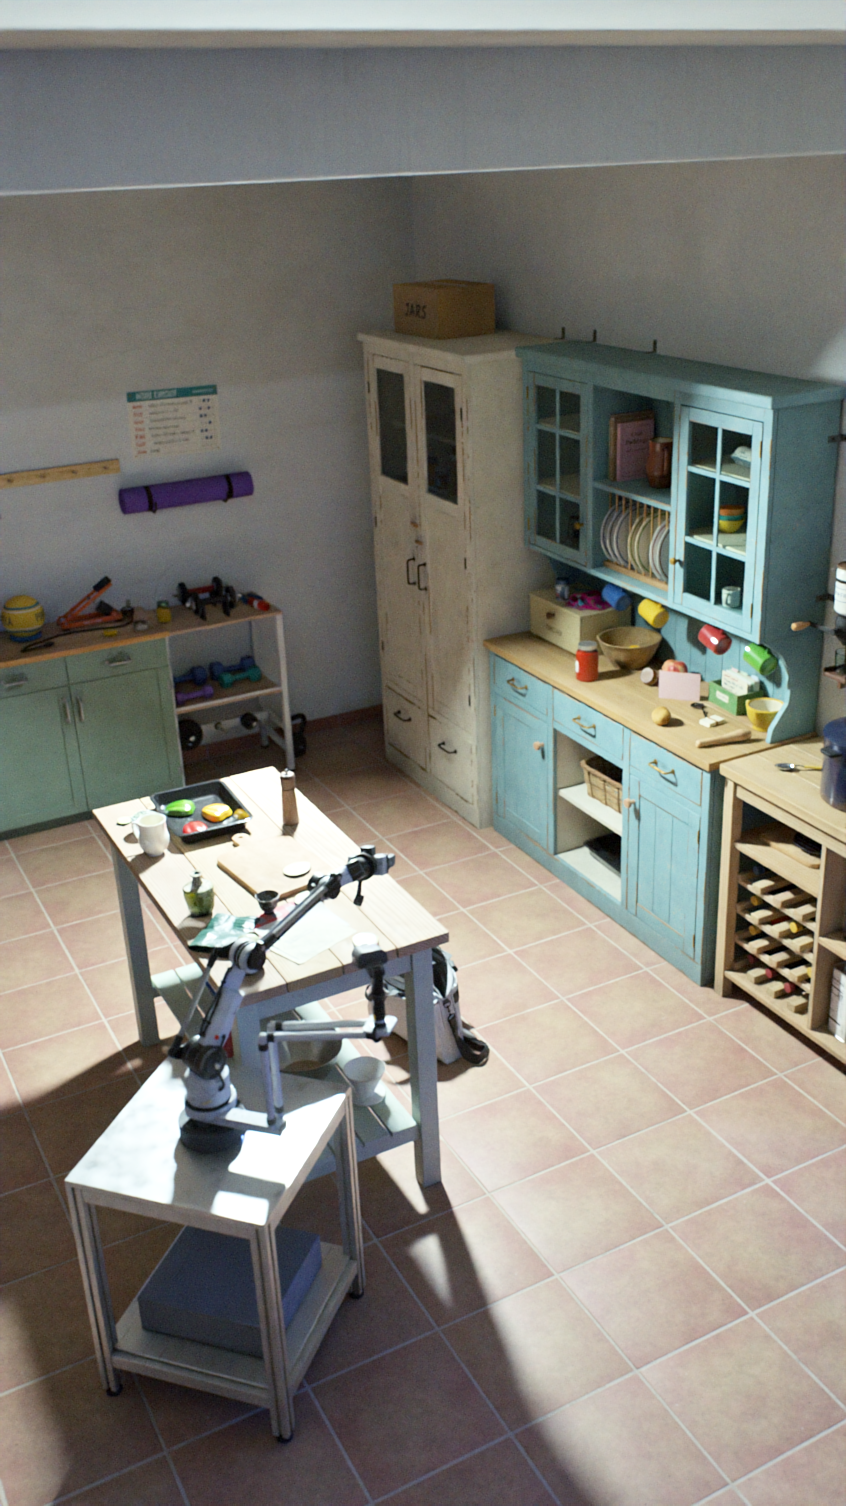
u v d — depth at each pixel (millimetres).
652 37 2803
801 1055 4507
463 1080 4448
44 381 5901
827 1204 3878
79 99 2569
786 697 4620
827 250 4210
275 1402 3173
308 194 6170
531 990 4905
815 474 4329
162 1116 3296
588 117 3073
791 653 4545
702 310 4779
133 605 6429
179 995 4538
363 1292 3625
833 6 2253
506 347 5389
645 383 4649
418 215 6391
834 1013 4394
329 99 2788
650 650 5274
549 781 5521
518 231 5684
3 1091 4477
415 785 6508
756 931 4691
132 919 4480
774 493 4275
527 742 5622
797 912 4402
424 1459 3170
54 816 6143
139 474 6234
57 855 5981
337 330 6450
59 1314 3605
